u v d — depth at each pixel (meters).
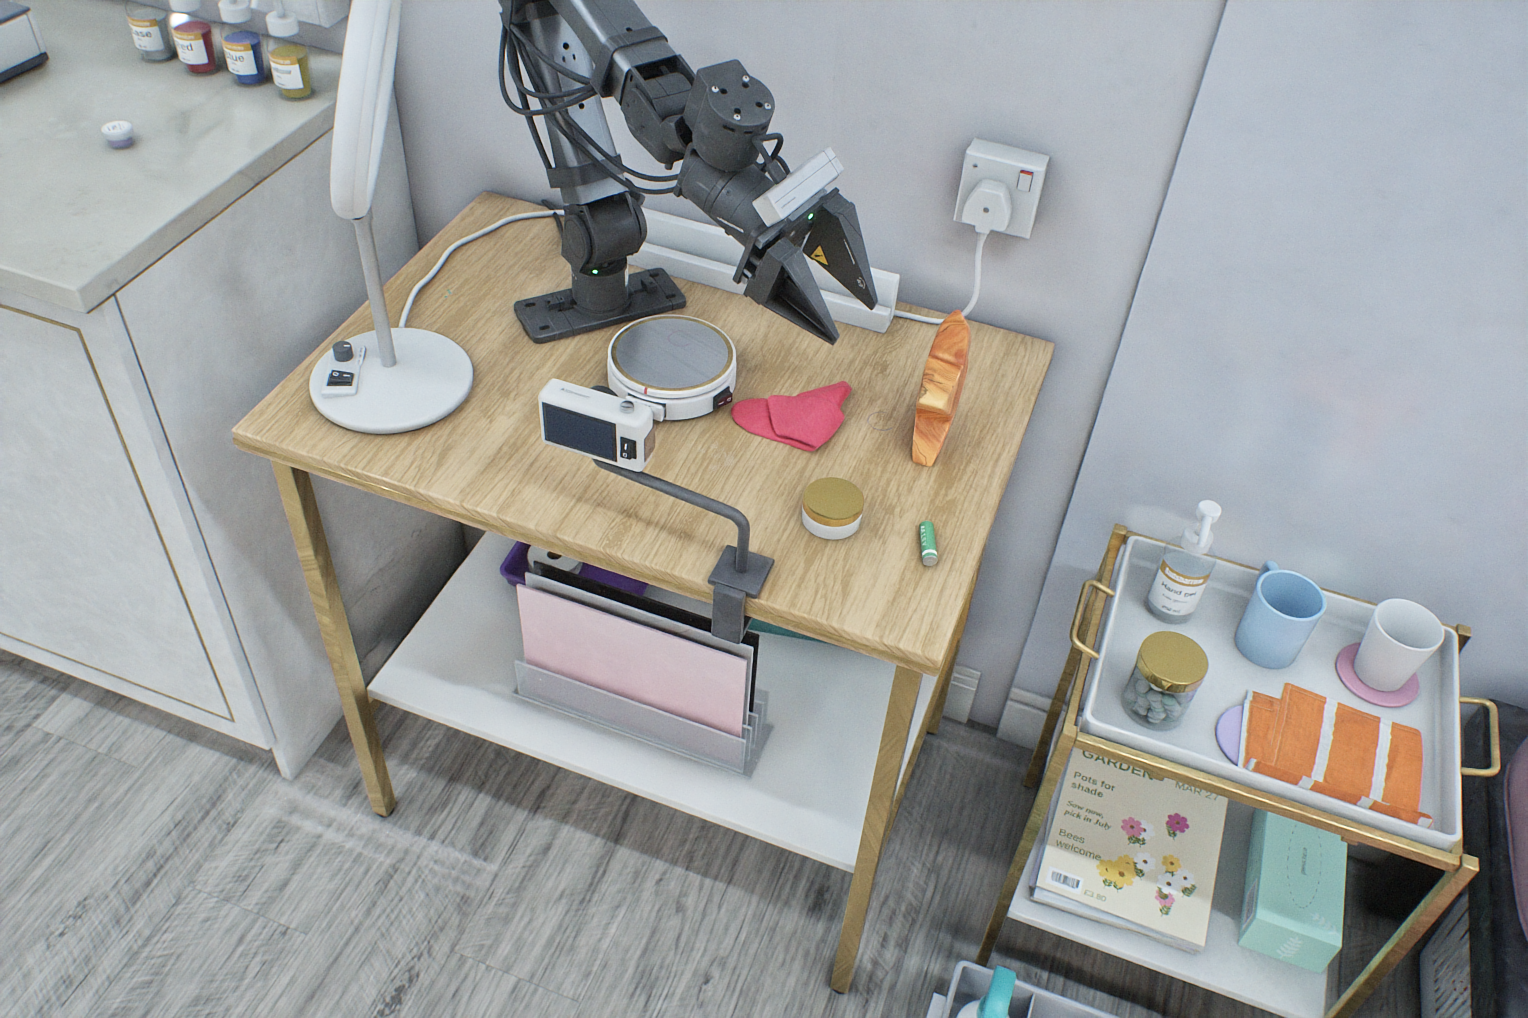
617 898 1.789
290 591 1.734
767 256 1.117
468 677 1.722
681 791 1.618
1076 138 1.354
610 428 1.151
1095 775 1.728
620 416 1.143
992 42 1.319
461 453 1.314
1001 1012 1.462
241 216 1.420
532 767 1.930
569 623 1.571
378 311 1.305
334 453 1.302
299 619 1.776
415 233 1.769
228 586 1.597
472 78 1.575
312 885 1.773
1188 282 1.408
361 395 1.337
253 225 1.443
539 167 1.629
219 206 1.376
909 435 1.378
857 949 1.617
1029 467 1.667
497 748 1.950
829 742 1.685
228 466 1.527
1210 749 1.379
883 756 1.328
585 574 1.860
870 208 1.498
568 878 1.805
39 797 1.842
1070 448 1.624
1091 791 1.710
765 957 1.741
